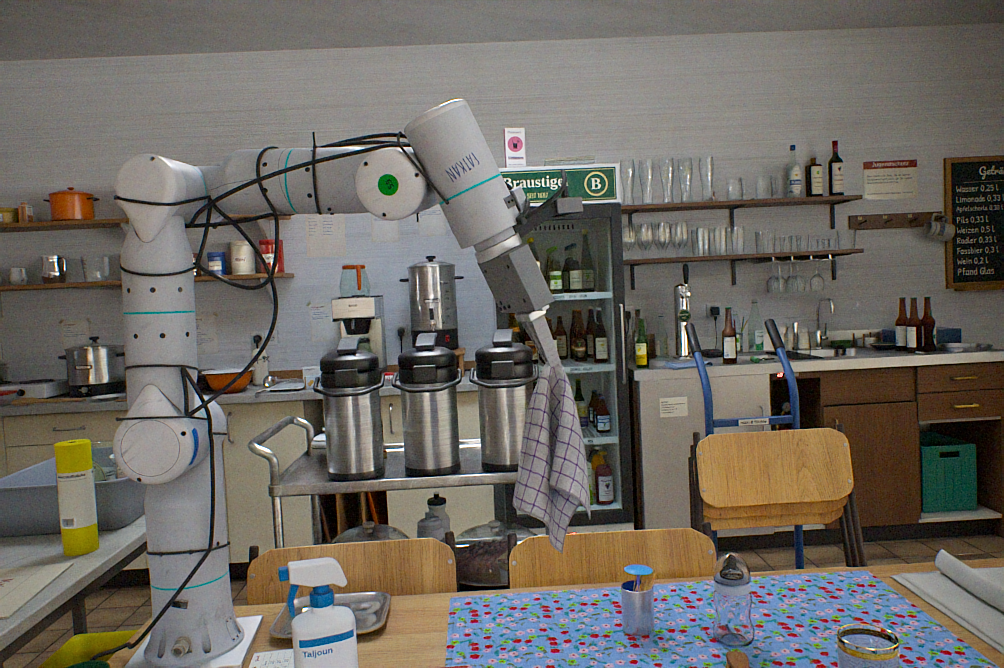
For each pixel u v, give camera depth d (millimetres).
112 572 1483
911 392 3677
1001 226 4246
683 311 4002
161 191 1138
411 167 1057
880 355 3706
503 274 1098
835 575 1493
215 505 1280
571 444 1107
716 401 3598
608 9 3696
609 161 4160
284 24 3682
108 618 3299
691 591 1450
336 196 1182
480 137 1065
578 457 1109
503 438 2036
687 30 4065
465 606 1433
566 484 1088
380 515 3903
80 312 4098
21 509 1600
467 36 3987
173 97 4056
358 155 1186
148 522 1254
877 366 3617
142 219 1144
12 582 1326
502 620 1364
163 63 4045
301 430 3595
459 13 3651
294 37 3872
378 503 3928
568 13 3724
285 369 4156
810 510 2161
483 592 1498
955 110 4216
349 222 4126
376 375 2062
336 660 982
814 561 3553
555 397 1159
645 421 3591
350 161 1176
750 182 4195
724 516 2149
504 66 4112
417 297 3824
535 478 1102
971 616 1278
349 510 3933
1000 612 1288
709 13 3821
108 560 1450
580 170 3505
